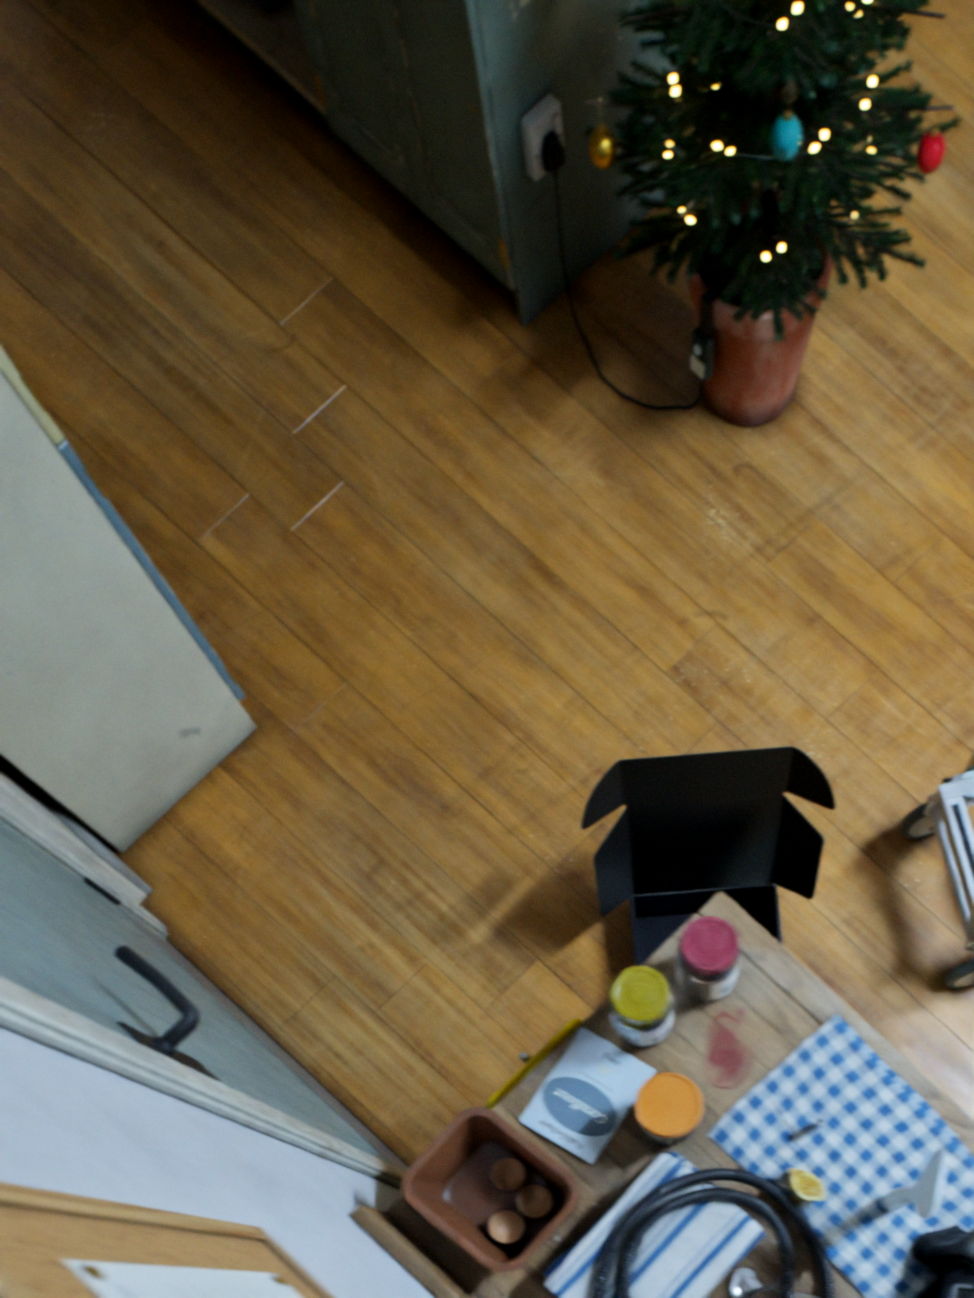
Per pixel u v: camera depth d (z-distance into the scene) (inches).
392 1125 79.24
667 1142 42.38
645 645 81.24
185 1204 24.40
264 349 82.45
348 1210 41.29
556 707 80.97
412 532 81.69
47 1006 27.09
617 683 81.08
